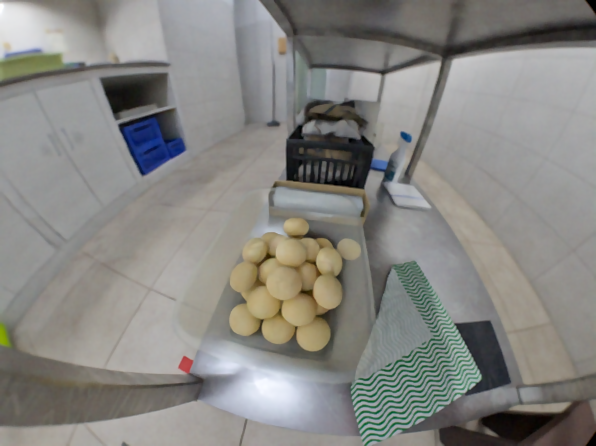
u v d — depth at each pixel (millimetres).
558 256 307
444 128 1224
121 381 87
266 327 263
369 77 1560
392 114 1802
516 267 514
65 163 490
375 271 397
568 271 249
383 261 420
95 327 359
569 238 263
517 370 146
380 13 282
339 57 880
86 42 560
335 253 319
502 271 514
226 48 1573
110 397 67
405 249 448
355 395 201
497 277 497
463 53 312
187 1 771
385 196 666
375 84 1601
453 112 1063
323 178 677
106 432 149
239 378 227
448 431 166
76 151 535
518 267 511
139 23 659
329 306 257
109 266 564
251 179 1144
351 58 867
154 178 1167
